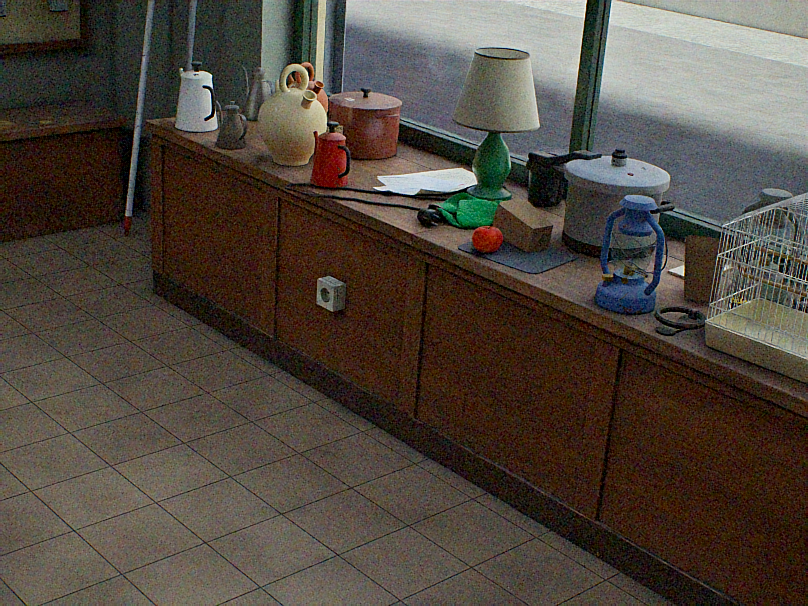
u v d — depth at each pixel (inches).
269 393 132.55
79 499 110.71
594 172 111.71
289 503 112.40
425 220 117.99
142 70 168.11
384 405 125.51
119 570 101.20
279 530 108.21
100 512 108.98
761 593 95.67
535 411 110.18
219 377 135.33
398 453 122.29
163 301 154.02
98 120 172.02
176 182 147.80
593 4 122.04
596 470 105.42
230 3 158.95
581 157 115.78
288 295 135.12
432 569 104.25
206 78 143.32
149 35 166.86
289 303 135.28
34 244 169.58
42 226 172.49
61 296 153.36
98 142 174.05
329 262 128.42
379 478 117.57
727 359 93.79
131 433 122.48
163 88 175.04
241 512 110.48
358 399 128.58
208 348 142.09
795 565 92.82
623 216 111.25
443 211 119.36
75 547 103.80
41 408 126.06
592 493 106.30
